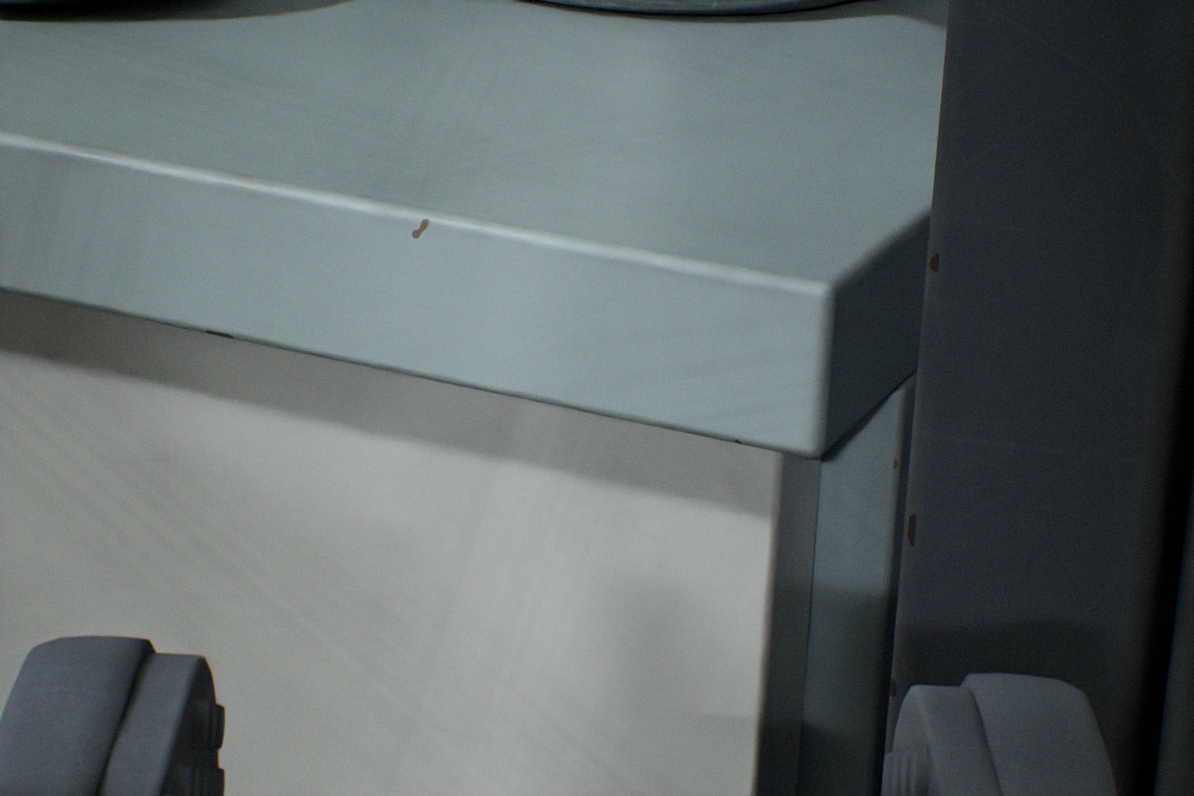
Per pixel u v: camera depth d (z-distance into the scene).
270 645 0.488
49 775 0.165
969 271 0.321
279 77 0.498
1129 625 0.327
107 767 0.168
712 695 0.457
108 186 0.456
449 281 0.436
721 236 0.430
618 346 0.428
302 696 0.488
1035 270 0.318
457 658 0.474
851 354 0.424
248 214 0.447
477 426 0.460
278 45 0.516
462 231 0.433
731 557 0.448
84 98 0.481
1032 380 0.322
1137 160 0.310
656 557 0.453
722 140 0.475
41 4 0.524
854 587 0.463
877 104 0.498
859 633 0.465
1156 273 0.313
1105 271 0.315
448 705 0.477
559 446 0.455
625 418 0.432
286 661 0.488
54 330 0.487
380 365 0.446
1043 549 0.327
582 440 0.453
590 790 0.471
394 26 0.531
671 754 0.463
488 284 0.434
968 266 0.321
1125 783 0.334
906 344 0.446
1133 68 0.307
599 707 0.466
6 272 0.468
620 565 0.456
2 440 0.498
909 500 0.334
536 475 0.458
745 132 0.480
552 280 0.429
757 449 0.441
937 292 0.324
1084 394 0.320
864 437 0.455
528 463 0.458
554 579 0.462
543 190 0.447
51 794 0.162
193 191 0.450
